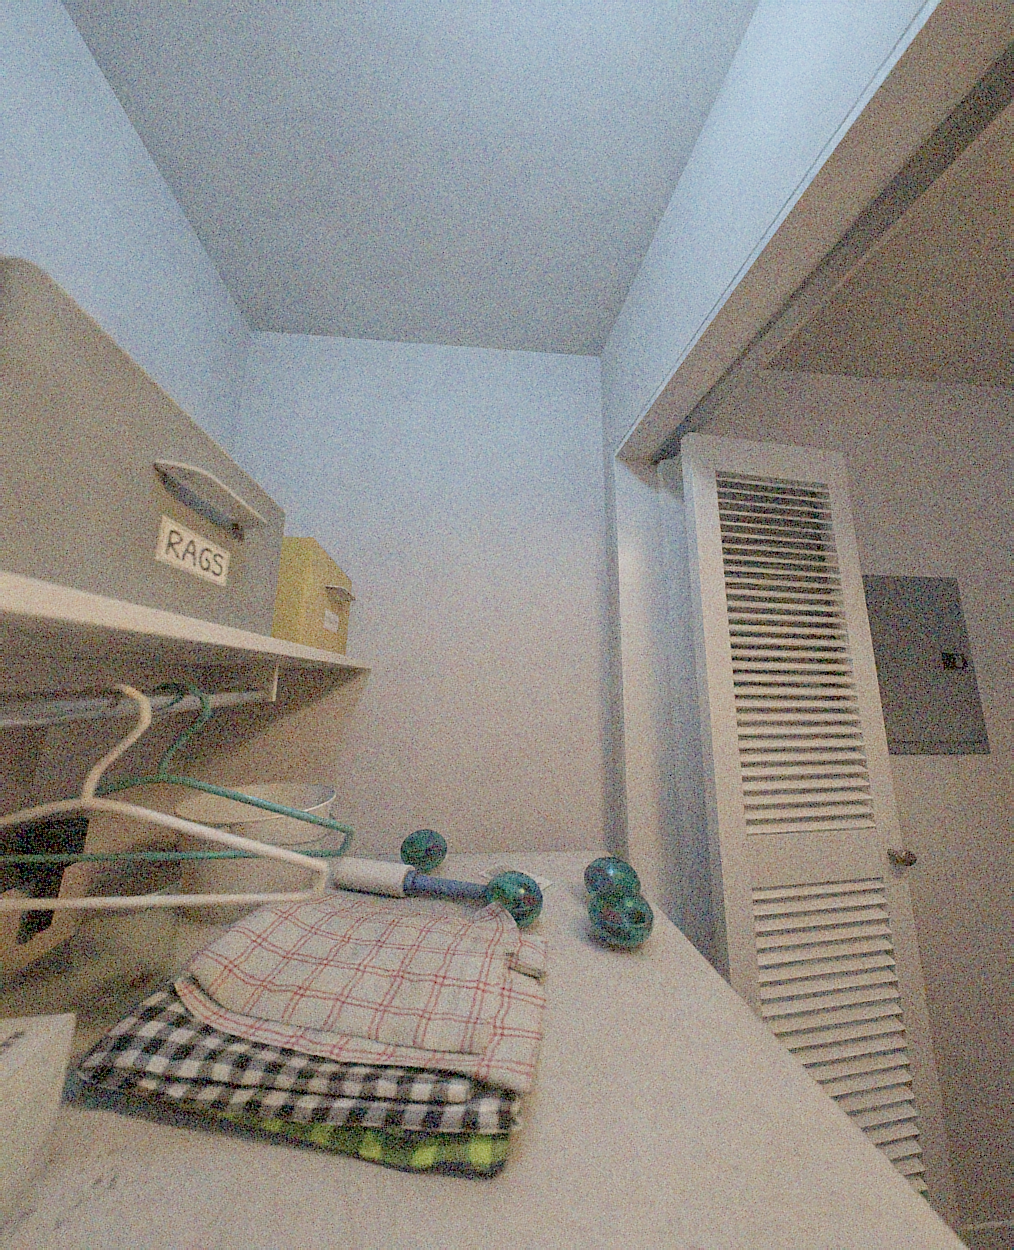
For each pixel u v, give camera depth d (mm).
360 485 947
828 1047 652
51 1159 259
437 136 638
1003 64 333
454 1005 341
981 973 857
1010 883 897
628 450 907
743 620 843
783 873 680
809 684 945
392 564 918
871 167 408
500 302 915
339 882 592
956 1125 801
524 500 973
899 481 1067
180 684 347
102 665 592
